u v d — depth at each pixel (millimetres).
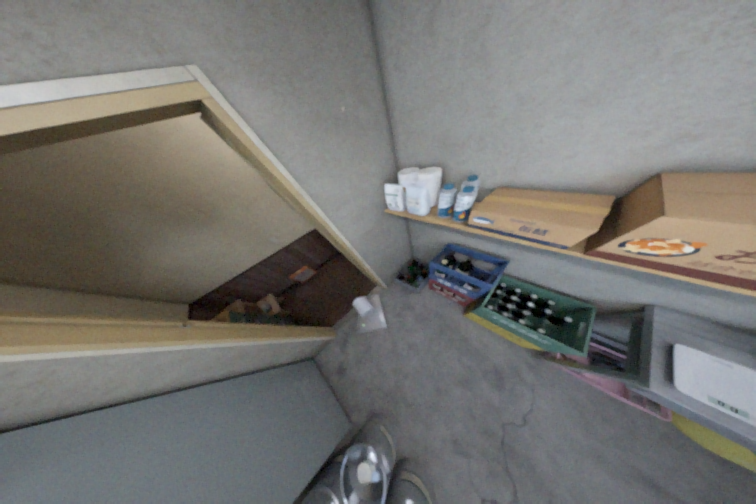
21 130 238
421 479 808
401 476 802
